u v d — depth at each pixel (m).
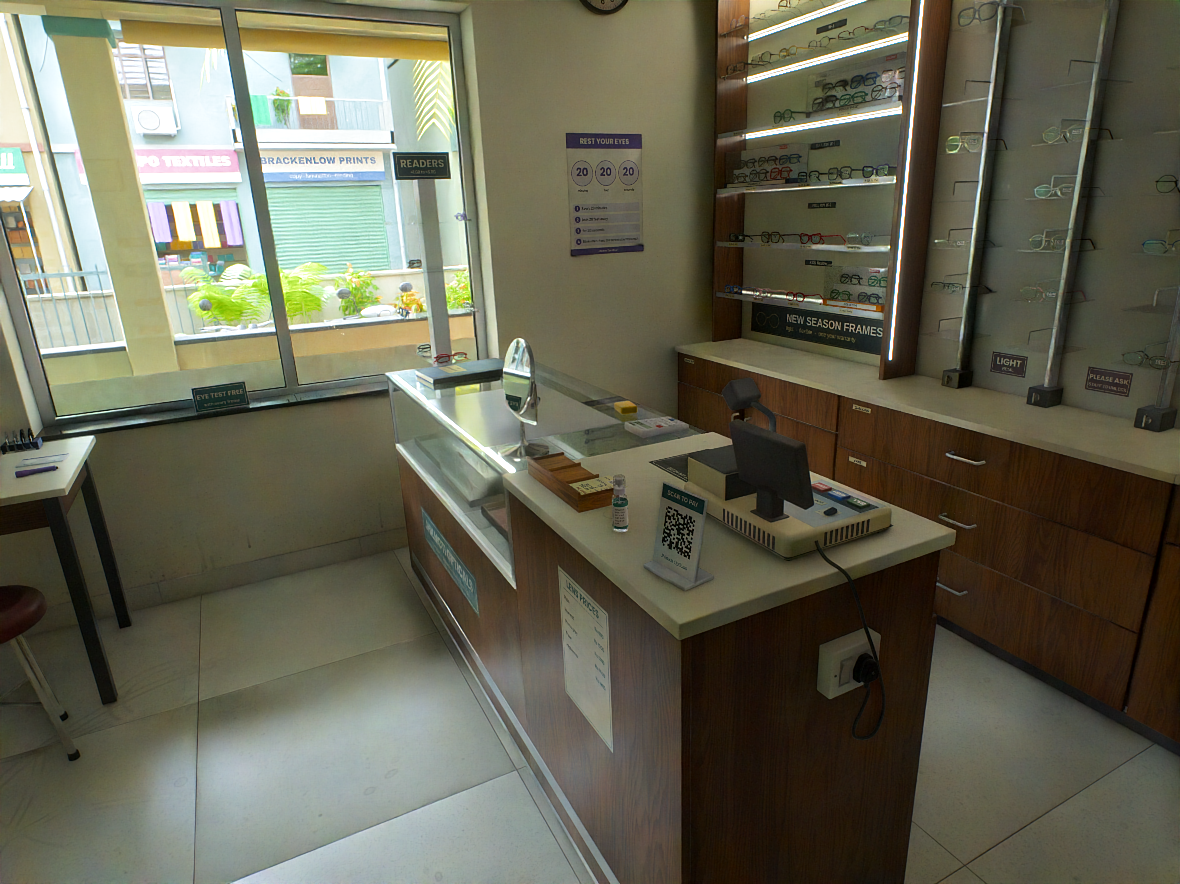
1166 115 1.996
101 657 2.290
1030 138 2.331
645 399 3.793
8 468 2.291
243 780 1.990
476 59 2.971
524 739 1.859
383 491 3.261
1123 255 2.150
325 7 2.806
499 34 2.988
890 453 2.563
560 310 3.436
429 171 2.788
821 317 3.288
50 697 2.219
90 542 2.772
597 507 1.395
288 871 1.705
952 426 2.318
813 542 1.160
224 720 2.235
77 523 2.736
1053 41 2.220
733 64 3.391
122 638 2.707
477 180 3.195
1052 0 2.202
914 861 1.667
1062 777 1.891
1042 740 2.022
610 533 1.287
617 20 3.203
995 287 2.523
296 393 3.109
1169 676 1.869
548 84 3.134
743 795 1.180
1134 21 2.024
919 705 1.356
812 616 1.145
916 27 2.439
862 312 2.850
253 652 2.586
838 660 1.154
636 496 1.449
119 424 2.722
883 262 2.930
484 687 2.165
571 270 3.409
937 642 2.488
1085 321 2.278
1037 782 1.878
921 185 2.638
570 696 1.485
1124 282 2.160
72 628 2.789
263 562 3.085
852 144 2.966
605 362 3.624
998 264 2.499
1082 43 2.150
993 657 2.395
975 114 2.480
